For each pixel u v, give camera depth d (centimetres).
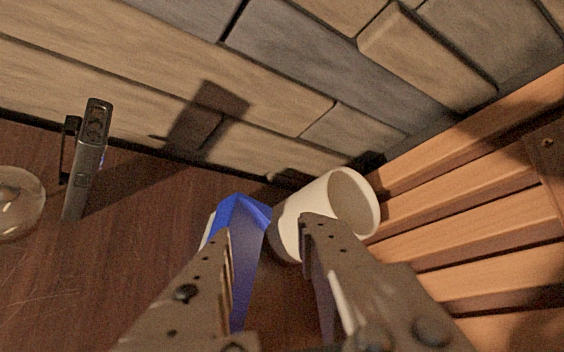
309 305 39.7
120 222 30.9
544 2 23.2
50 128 32.9
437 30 25.7
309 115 33.9
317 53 27.0
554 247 23.7
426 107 34.4
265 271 38.1
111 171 32.4
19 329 23.8
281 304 37.5
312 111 33.3
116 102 29.6
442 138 33.3
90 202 30.1
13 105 29.6
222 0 21.7
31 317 24.4
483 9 24.2
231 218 31.4
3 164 27.4
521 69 30.1
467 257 30.0
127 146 36.6
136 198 32.7
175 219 34.2
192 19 22.8
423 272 33.3
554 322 22.8
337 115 34.8
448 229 30.7
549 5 23.4
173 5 21.8
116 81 27.7
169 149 37.7
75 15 22.4
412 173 35.6
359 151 41.8
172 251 32.7
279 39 25.5
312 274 11.0
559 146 23.8
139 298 29.2
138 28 23.6
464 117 35.0
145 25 23.4
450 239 30.3
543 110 26.8
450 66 28.0
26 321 24.2
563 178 23.2
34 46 24.7
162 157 39.1
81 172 21.3
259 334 34.4
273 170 43.1
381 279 6.6
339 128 37.0
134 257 30.3
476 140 30.4
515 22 25.4
